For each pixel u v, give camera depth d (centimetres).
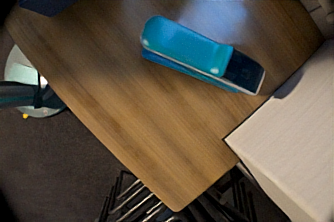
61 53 22.5
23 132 105.1
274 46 23.7
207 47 16.4
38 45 22.1
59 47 22.3
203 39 16.2
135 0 22.0
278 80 24.4
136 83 23.5
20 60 85.8
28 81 86.1
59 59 22.5
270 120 20.5
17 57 85.4
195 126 24.7
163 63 21.4
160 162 25.1
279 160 14.5
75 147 108.1
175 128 24.6
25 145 106.3
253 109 24.8
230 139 24.2
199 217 32.1
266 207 78.9
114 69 23.1
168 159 25.1
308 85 19.8
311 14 23.2
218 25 23.0
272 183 14.4
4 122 103.5
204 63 16.7
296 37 23.6
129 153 24.8
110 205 66.2
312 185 10.4
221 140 25.2
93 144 108.4
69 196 112.5
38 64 22.5
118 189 78.4
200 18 22.8
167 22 15.2
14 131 104.7
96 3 21.8
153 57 22.4
